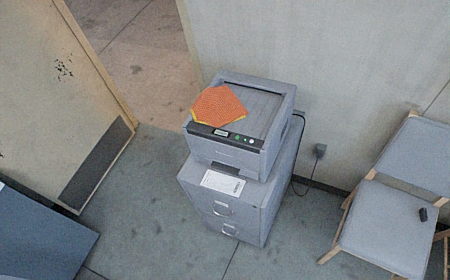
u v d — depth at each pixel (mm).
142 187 1988
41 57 1267
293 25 874
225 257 1703
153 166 2058
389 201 1234
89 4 3365
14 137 1293
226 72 1046
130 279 1706
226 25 977
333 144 1355
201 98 982
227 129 956
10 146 1290
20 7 1083
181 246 1764
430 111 941
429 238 1148
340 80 997
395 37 768
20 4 1078
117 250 1799
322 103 1141
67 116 1549
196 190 1184
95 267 1764
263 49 1013
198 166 1155
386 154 1103
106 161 2014
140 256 1764
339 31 827
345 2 740
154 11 3057
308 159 1570
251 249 1708
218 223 1572
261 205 1048
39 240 1306
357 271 1583
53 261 1443
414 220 1186
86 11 3286
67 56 1397
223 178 1107
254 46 1017
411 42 760
